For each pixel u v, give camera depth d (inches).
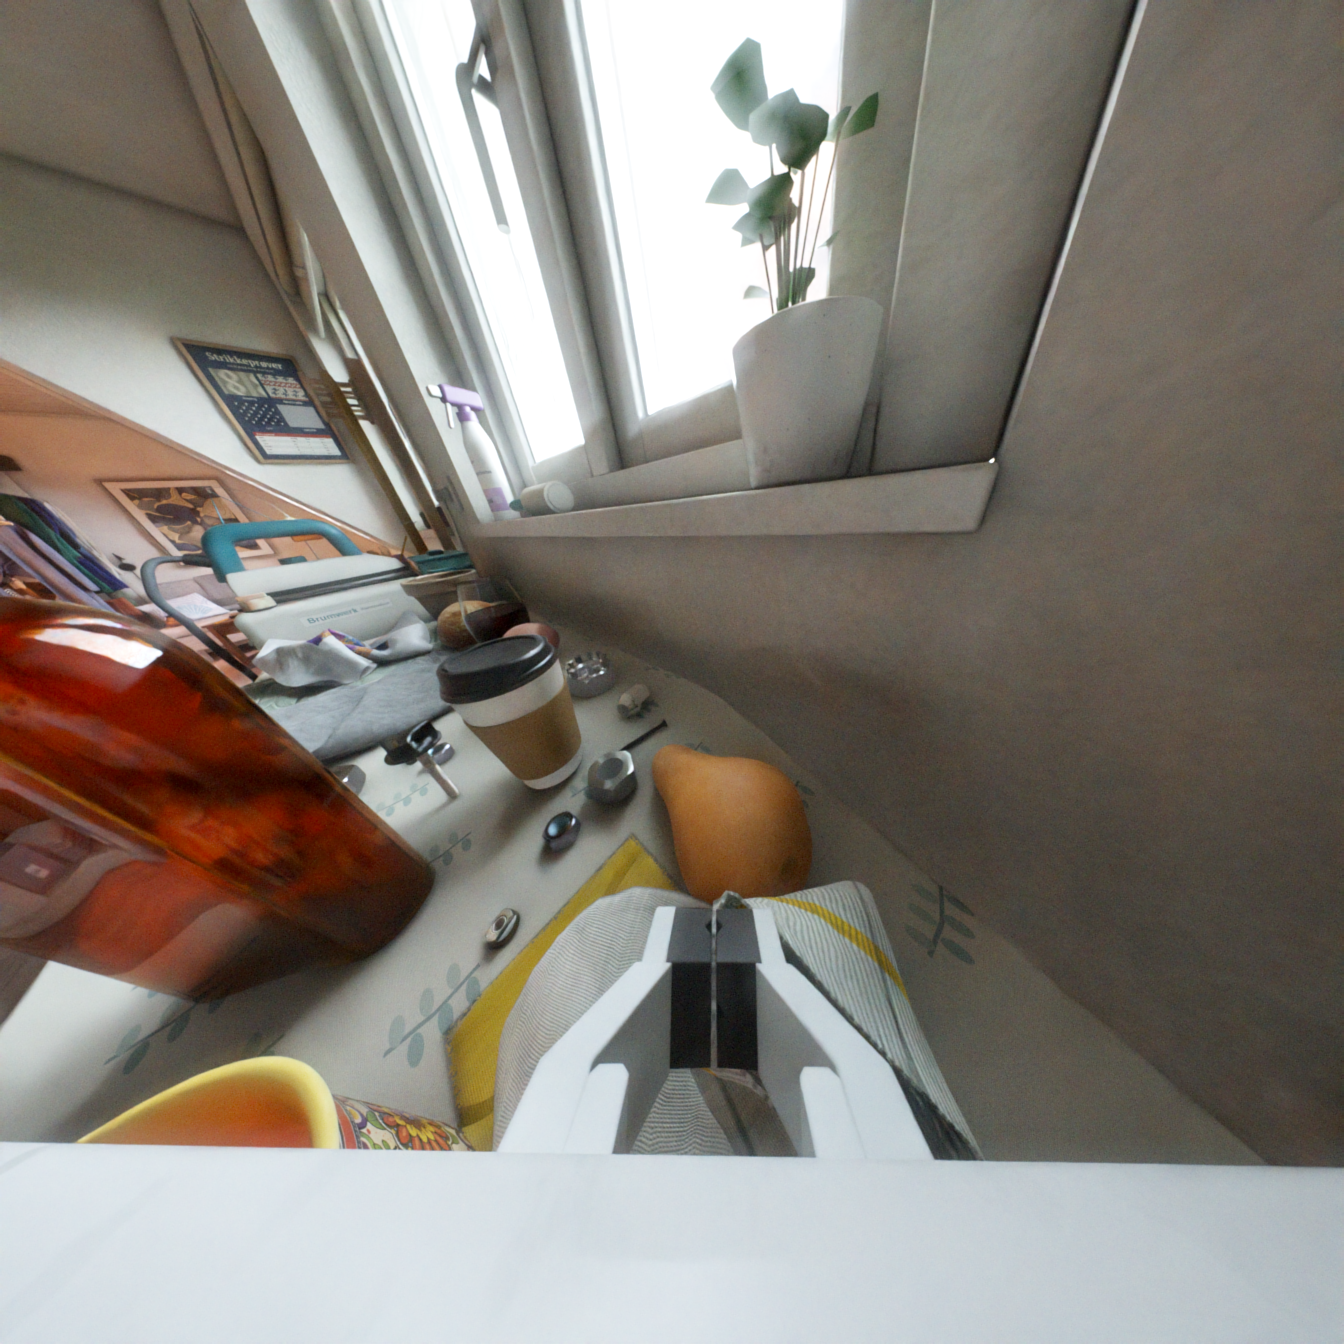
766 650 11.32
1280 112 3.15
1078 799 6.87
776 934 2.51
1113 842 6.78
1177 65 3.36
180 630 119.12
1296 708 4.57
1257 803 5.20
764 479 8.13
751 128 5.50
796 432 7.08
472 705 6.19
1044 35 5.18
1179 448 4.30
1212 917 6.22
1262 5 3.02
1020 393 5.63
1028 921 8.98
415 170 19.74
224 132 29.89
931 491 5.42
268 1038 4.62
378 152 19.56
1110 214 3.93
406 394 27.20
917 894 5.34
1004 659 6.67
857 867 5.81
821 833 6.44
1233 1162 3.10
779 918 3.21
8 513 97.48
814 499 6.80
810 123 5.24
